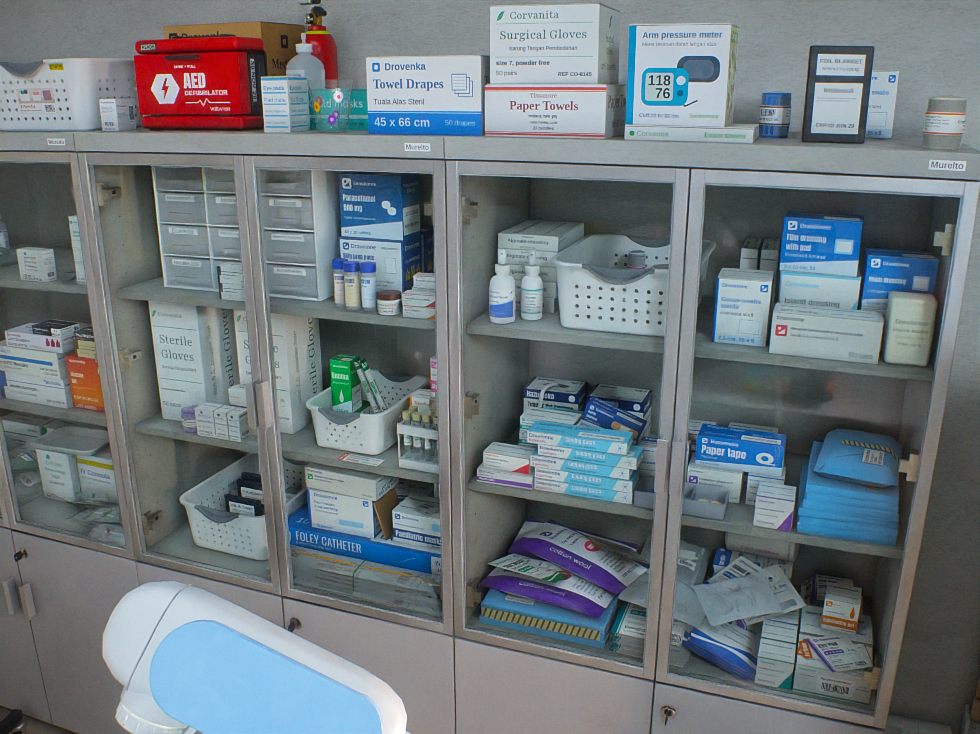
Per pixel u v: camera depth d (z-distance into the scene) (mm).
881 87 1515
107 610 2215
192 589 593
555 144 1447
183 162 1725
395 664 1915
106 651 568
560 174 1463
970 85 1585
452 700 1887
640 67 1398
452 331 1622
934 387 1349
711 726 1674
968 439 1770
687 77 1376
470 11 1878
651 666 1682
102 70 1850
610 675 1722
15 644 2410
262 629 581
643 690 1705
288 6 2025
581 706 1770
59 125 1866
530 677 1794
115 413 1995
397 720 576
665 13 1740
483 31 1881
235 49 1702
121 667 562
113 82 1887
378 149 1563
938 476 1814
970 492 1799
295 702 561
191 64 1737
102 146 1781
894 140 1488
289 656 571
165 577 2098
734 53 1399
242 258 1742
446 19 1902
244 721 557
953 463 1795
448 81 1516
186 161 1722
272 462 1869
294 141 1618
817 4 1637
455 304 1604
